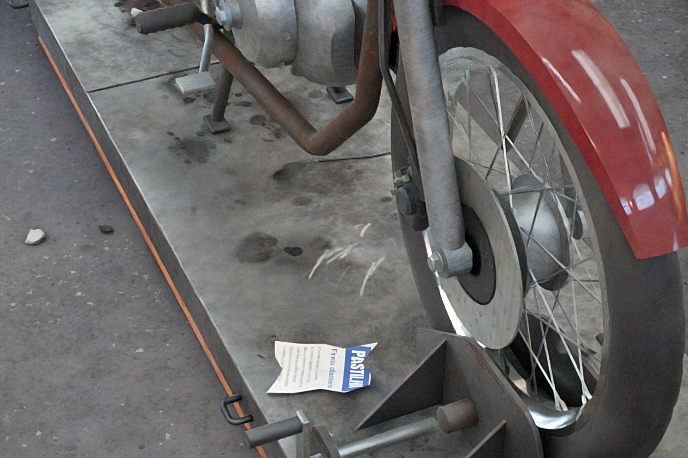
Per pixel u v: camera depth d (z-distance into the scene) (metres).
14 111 2.775
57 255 2.442
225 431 2.131
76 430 2.130
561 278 1.739
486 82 2.866
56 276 2.400
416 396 1.936
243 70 2.222
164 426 2.138
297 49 2.083
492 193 1.641
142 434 2.125
